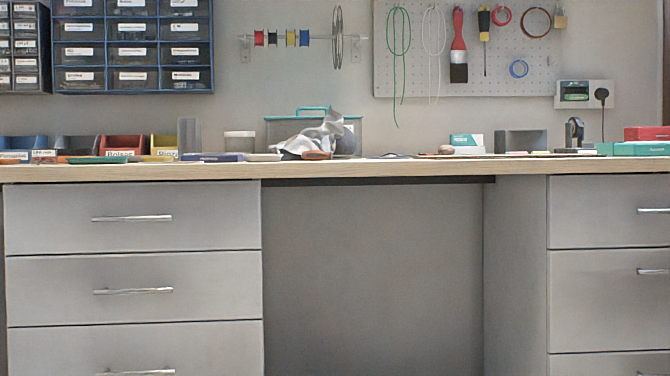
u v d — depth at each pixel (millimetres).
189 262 1858
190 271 1859
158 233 1849
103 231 1837
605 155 1947
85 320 1842
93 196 1832
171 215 1850
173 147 2216
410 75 2440
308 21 2426
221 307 1869
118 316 1848
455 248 2497
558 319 1946
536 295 2025
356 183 2307
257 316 1878
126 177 1806
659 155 1954
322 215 2454
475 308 2511
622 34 2519
